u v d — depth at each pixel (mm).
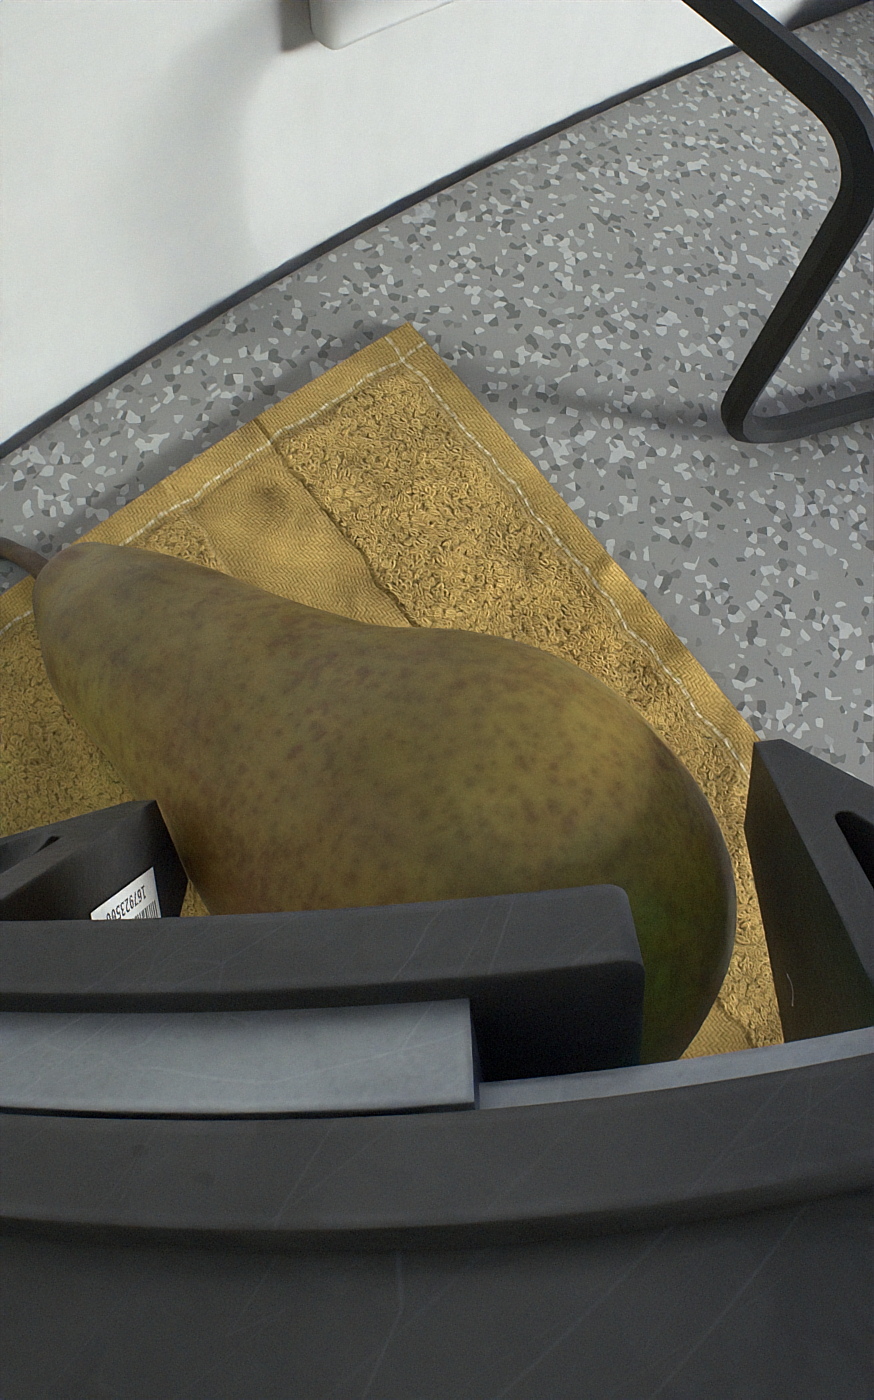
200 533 183
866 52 251
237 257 196
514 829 99
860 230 121
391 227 211
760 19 110
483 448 194
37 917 80
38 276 157
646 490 199
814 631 195
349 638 124
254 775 111
